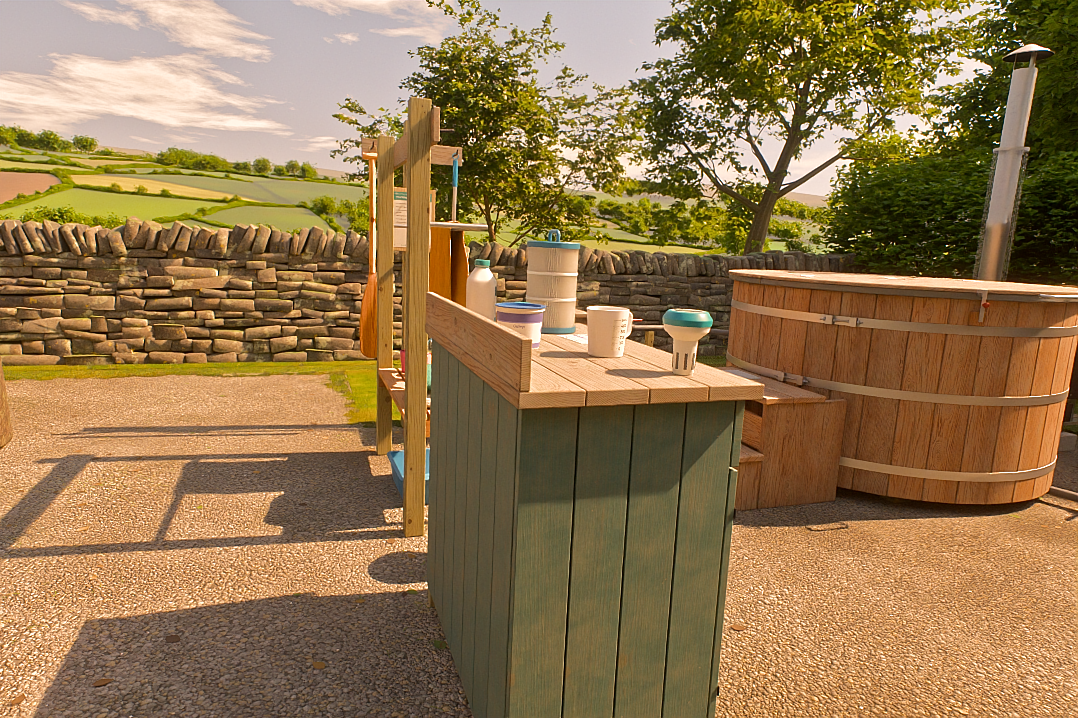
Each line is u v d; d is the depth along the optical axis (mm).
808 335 3134
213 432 3663
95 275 5215
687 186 23122
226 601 2027
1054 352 2955
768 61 21903
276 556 2313
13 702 1581
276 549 2364
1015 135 4177
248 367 5404
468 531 1525
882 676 1822
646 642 1323
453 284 3099
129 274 5277
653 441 1248
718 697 1698
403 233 3709
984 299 2777
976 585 2359
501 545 1269
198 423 3816
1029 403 2944
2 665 1712
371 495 2882
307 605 2022
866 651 1931
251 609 1990
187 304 5414
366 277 5896
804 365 3159
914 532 2780
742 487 2887
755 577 2325
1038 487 3098
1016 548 2683
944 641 2005
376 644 1846
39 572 2156
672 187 22251
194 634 1860
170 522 2543
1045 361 2938
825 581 2324
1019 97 4146
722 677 1777
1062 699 1777
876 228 7306
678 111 23205
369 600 2063
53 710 1563
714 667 1396
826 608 2149
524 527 1189
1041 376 2946
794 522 2815
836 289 2998
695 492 1300
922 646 1972
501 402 1257
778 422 2891
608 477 1229
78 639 1823
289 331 5687
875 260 7349
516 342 1124
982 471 2956
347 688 1666
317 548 2383
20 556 2252
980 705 1731
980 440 2929
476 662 1466
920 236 6698
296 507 2725
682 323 1287
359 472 3152
